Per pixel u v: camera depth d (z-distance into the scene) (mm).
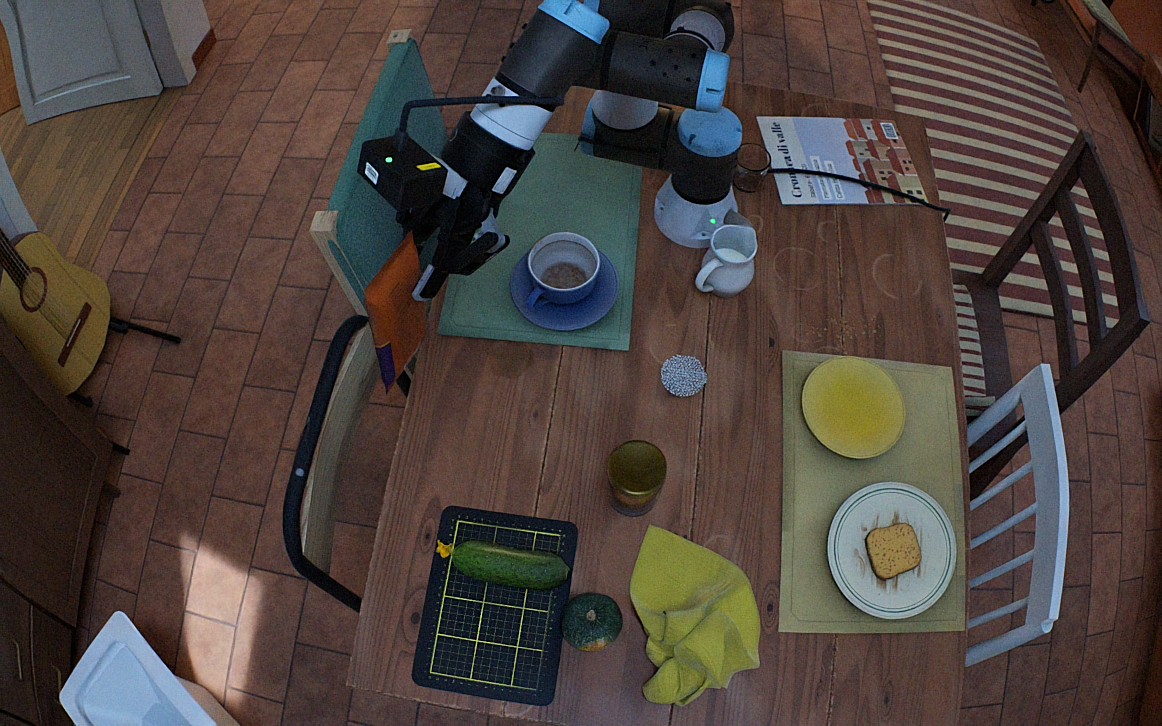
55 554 1463
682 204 1208
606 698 954
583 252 1192
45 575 1404
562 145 1352
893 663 961
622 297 1212
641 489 985
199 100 2509
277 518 1836
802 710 939
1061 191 1270
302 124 2420
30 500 1364
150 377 2012
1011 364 2014
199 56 2571
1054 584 869
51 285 1678
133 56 2338
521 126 704
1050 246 1331
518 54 684
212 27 2604
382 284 734
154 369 2021
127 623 1321
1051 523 934
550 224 1273
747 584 1017
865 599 984
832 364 1138
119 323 2074
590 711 947
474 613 1003
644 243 1263
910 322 1198
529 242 1258
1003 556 1767
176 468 1890
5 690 1005
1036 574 937
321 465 1079
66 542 1520
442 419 1129
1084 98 2603
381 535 1052
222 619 1716
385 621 998
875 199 1305
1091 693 1541
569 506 1071
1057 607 854
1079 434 1911
